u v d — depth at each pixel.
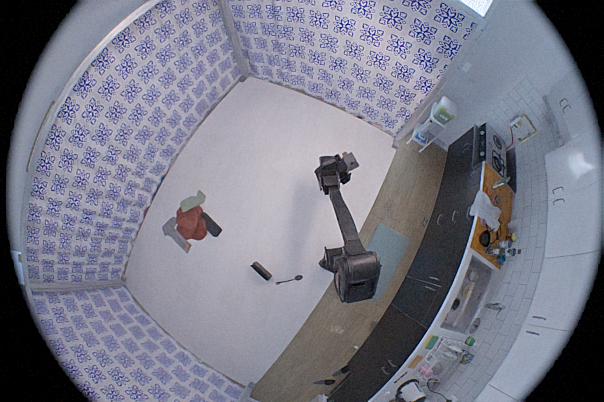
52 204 0.259
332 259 0.741
